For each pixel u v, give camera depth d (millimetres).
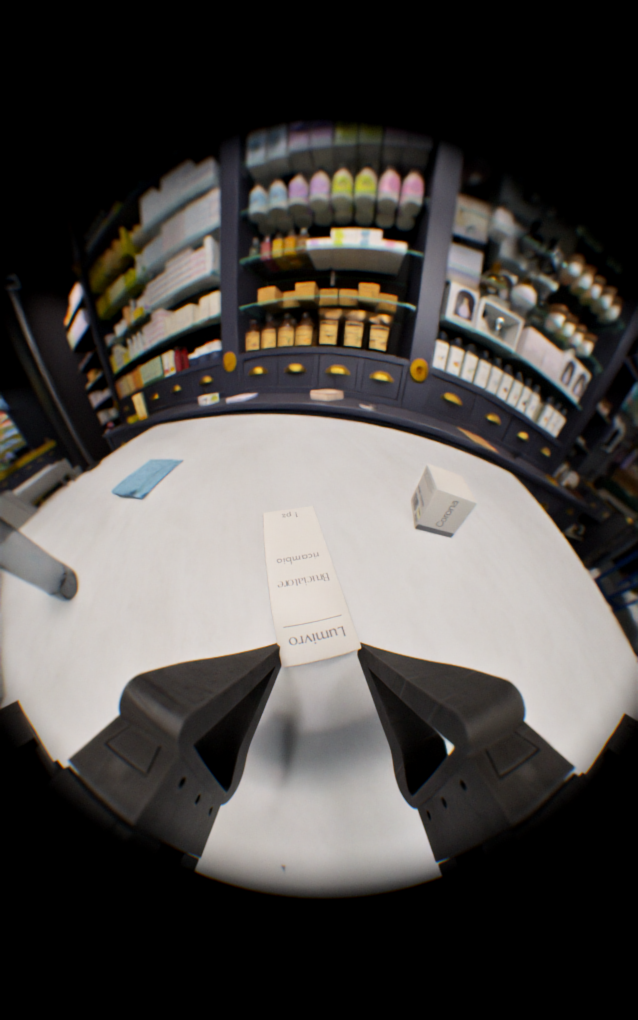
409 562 156
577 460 425
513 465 433
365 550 166
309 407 525
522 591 113
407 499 228
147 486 219
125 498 196
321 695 75
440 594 129
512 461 434
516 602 106
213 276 273
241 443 334
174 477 242
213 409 564
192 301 412
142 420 676
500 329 251
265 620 113
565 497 375
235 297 349
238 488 224
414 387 559
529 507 256
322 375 624
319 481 243
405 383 560
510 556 154
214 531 170
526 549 161
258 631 106
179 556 141
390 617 118
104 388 839
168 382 661
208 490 219
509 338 263
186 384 681
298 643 72
